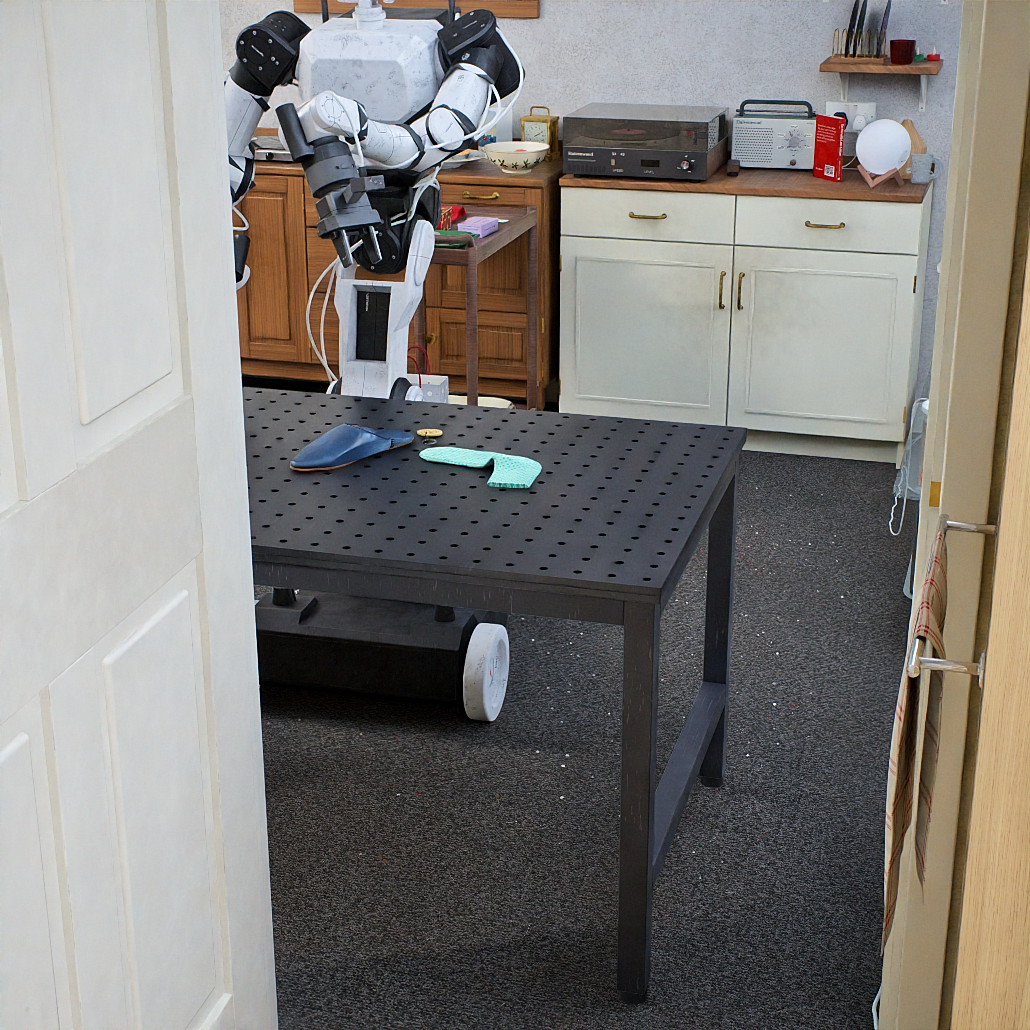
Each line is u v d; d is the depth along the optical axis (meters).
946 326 1.939
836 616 4.175
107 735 1.993
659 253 5.145
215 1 2.172
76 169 1.799
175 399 2.086
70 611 1.858
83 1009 1.969
